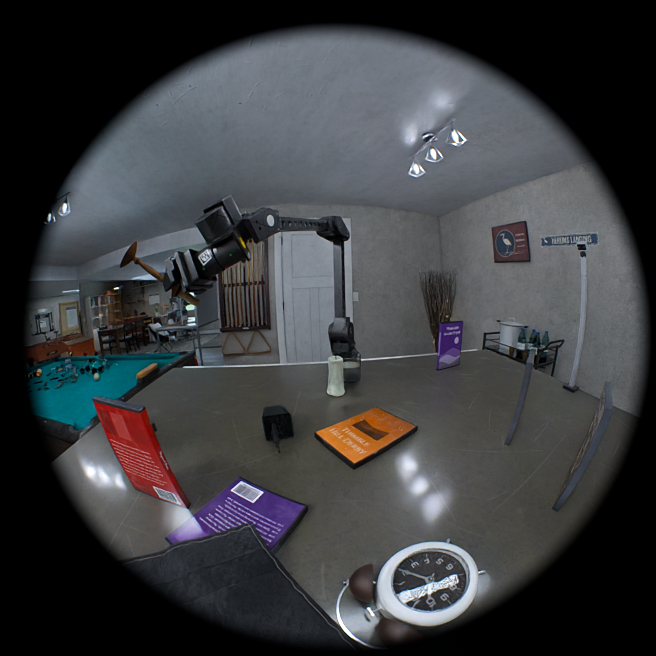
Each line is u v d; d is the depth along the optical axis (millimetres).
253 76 498
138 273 4060
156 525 180
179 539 166
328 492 322
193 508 243
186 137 828
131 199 1291
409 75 515
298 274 2782
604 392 162
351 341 902
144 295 6380
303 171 1717
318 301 2881
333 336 885
